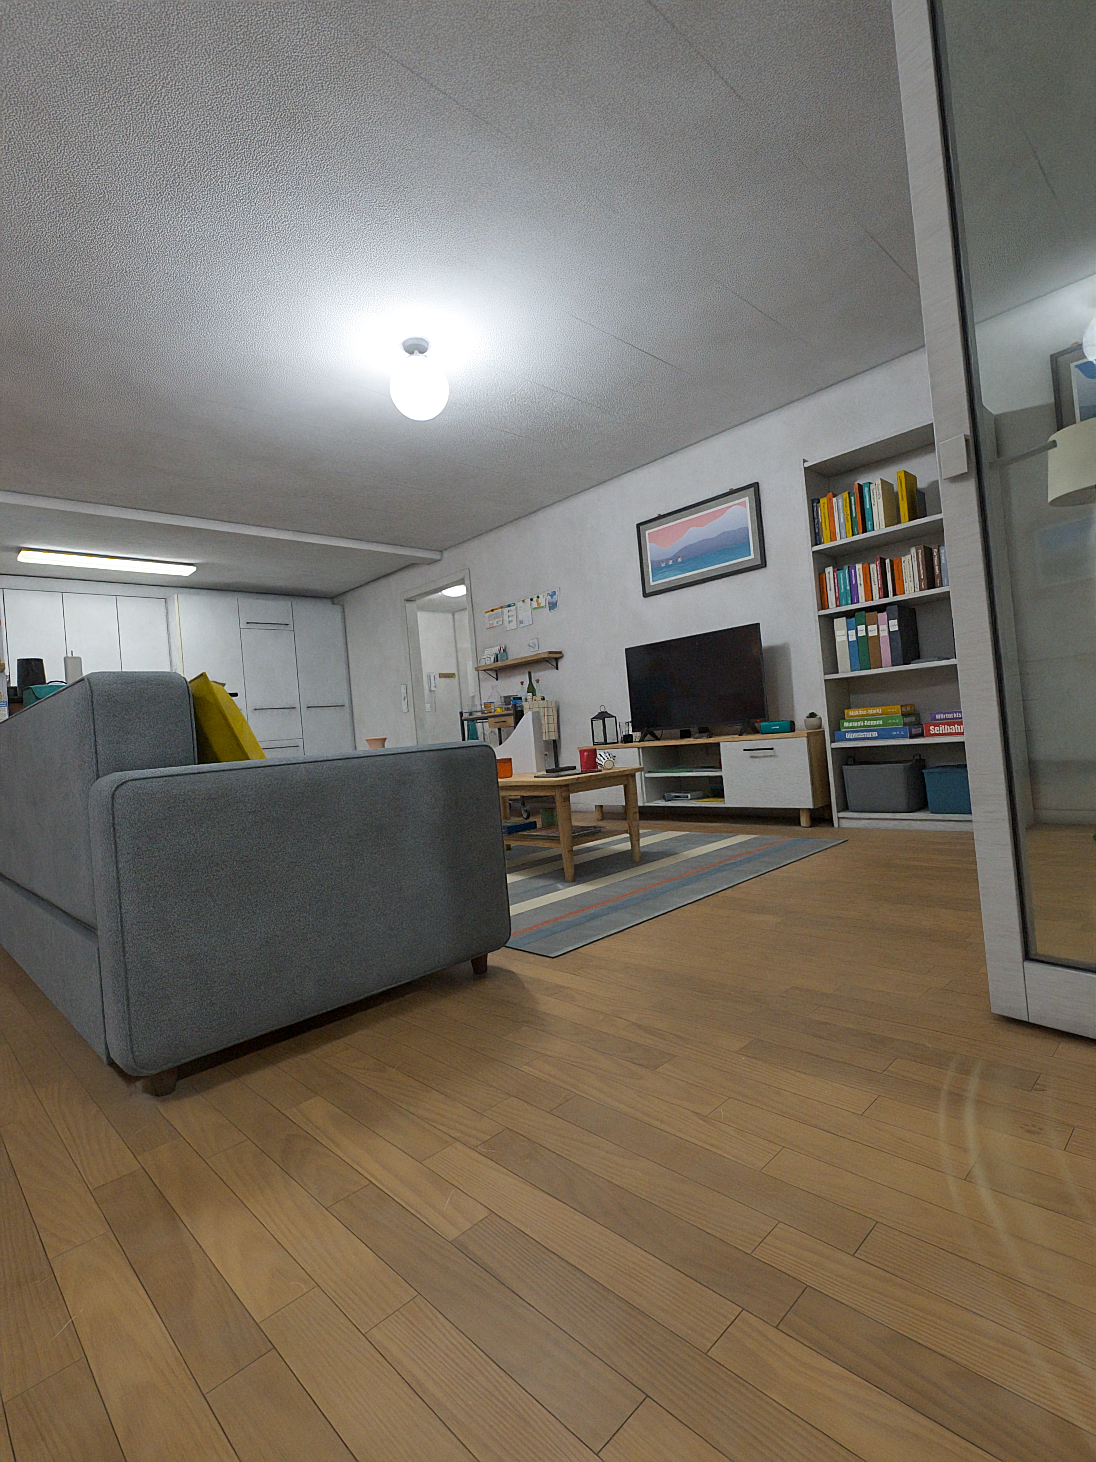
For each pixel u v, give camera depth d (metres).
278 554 6.045
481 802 1.803
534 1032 1.453
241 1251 0.882
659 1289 0.765
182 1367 0.720
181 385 3.224
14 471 3.963
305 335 2.925
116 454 3.865
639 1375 0.666
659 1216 0.878
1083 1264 0.747
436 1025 1.534
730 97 1.981
